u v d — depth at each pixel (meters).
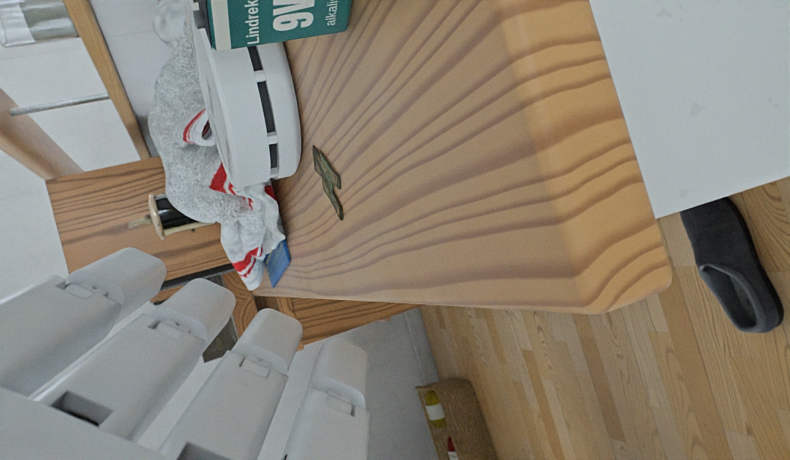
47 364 0.106
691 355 1.199
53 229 2.307
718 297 1.031
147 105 1.014
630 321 1.347
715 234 1.004
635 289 0.118
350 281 0.300
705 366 1.171
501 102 0.126
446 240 0.172
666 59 0.138
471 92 0.137
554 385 1.735
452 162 0.155
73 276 0.136
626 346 1.383
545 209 0.121
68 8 0.610
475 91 0.135
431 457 2.628
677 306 1.201
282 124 0.302
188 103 0.523
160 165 1.029
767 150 0.143
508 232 0.137
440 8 0.141
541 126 0.118
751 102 0.144
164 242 1.015
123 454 0.073
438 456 2.471
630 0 0.137
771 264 0.980
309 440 0.111
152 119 0.539
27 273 2.262
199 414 0.103
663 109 0.136
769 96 0.145
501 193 0.136
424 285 0.199
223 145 0.339
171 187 0.525
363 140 0.221
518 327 1.848
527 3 0.119
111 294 0.136
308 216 0.361
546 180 0.119
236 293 1.231
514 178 0.129
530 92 0.118
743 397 1.103
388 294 0.242
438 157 0.163
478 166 0.143
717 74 0.141
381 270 0.243
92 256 0.981
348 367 0.151
